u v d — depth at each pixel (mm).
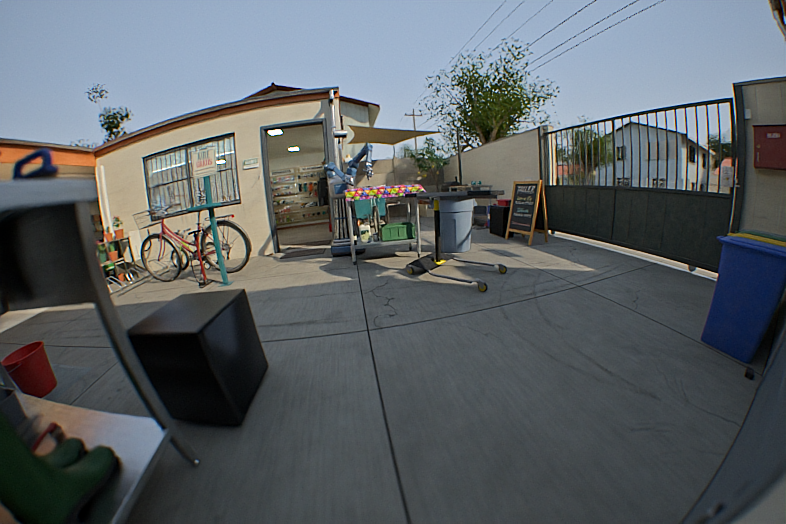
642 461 395
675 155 1535
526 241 3351
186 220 3342
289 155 7124
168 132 2885
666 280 1483
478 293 1767
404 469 579
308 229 6795
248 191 3471
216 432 663
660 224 1863
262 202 3564
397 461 607
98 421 392
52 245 311
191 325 611
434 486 517
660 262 1910
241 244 3655
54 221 301
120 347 380
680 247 1647
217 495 440
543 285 1774
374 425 750
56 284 333
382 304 1725
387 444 671
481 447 619
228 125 3120
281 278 2471
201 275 2825
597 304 1350
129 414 631
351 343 1270
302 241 4764
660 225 1865
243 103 3009
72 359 855
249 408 802
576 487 413
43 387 508
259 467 561
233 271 2821
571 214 3259
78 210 289
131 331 550
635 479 358
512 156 4535
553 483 447
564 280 1818
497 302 1591
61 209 305
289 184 7398
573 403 695
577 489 406
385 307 1675
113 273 2774
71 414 366
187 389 623
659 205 1841
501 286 1849
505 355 1048
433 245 3477
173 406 636
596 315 1227
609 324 1109
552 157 3419
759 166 698
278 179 7181
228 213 3485
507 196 4974
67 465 207
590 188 2811
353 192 2510
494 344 1145
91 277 328
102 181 2680
